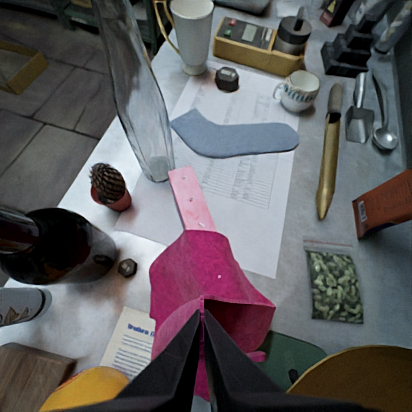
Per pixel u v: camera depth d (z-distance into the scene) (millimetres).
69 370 254
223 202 365
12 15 1836
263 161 407
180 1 401
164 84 470
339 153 433
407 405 146
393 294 329
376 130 452
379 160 435
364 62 510
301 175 403
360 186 405
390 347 130
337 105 448
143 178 371
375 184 410
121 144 396
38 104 1476
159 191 363
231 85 460
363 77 467
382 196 303
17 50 1594
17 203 1189
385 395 149
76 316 282
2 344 264
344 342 296
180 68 495
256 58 496
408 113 477
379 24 649
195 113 432
